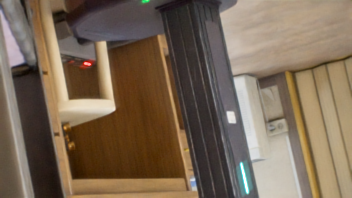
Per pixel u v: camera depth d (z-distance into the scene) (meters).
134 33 3.207
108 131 4.074
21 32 1.285
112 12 2.911
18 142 0.825
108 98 3.475
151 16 3.045
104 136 4.080
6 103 0.827
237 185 2.851
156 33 3.267
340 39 5.388
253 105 5.778
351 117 5.897
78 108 3.319
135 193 3.446
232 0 3.060
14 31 1.274
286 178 5.946
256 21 4.582
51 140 1.495
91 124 4.109
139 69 4.032
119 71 4.069
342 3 4.584
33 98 1.504
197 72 2.891
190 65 2.903
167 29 2.943
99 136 4.090
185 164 3.935
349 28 5.156
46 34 3.319
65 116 3.402
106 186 3.368
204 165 2.868
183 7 2.922
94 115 3.499
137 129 4.020
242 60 5.398
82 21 2.942
